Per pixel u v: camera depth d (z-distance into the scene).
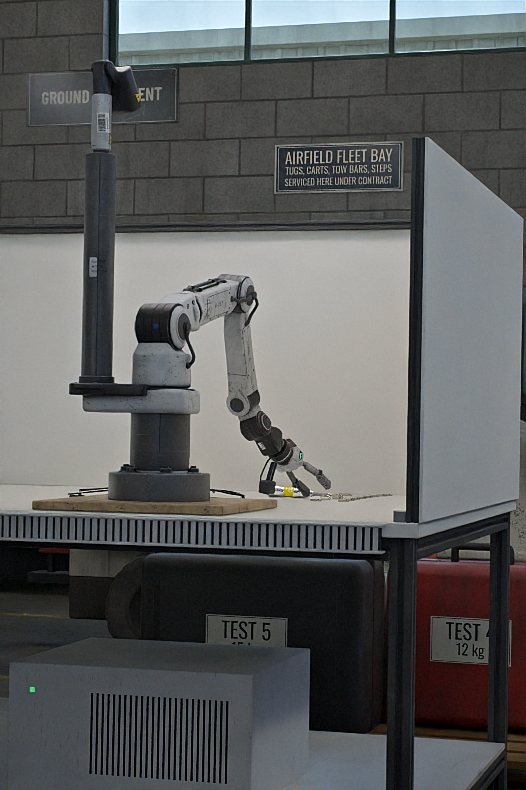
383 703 4.831
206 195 9.779
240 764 3.022
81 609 6.755
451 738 4.308
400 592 2.769
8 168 10.137
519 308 3.752
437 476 2.861
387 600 4.492
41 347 4.079
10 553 10.081
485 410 3.328
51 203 10.054
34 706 3.124
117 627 6.548
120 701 3.081
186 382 3.019
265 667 3.117
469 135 9.352
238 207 9.722
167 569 4.313
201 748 3.041
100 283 3.009
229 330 3.319
